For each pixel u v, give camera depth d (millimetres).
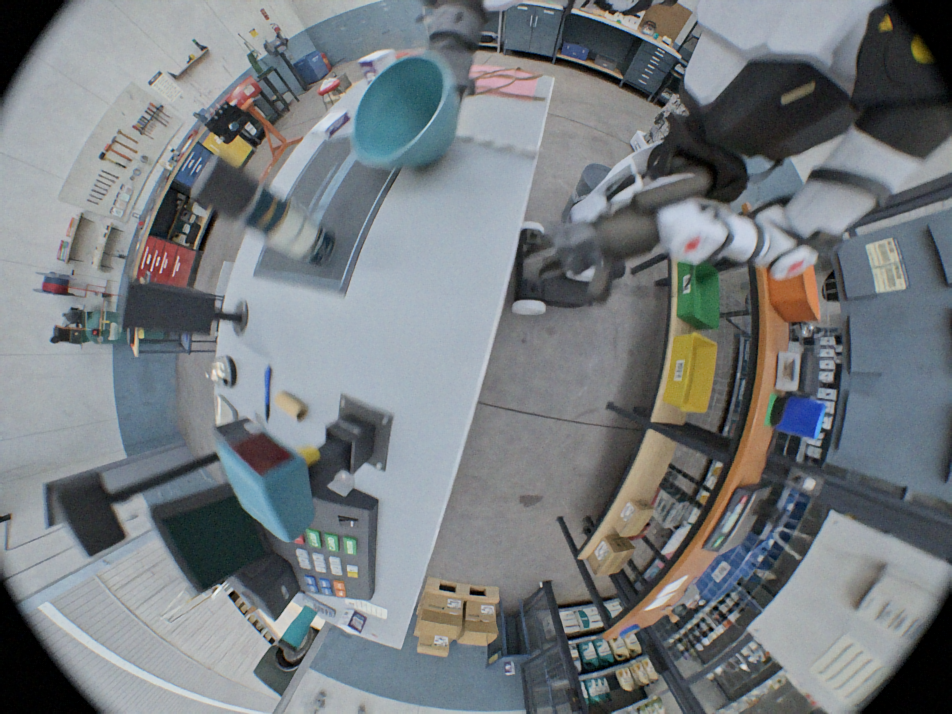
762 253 112
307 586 150
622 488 724
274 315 254
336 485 223
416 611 963
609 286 217
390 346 250
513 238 255
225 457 57
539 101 272
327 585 163
